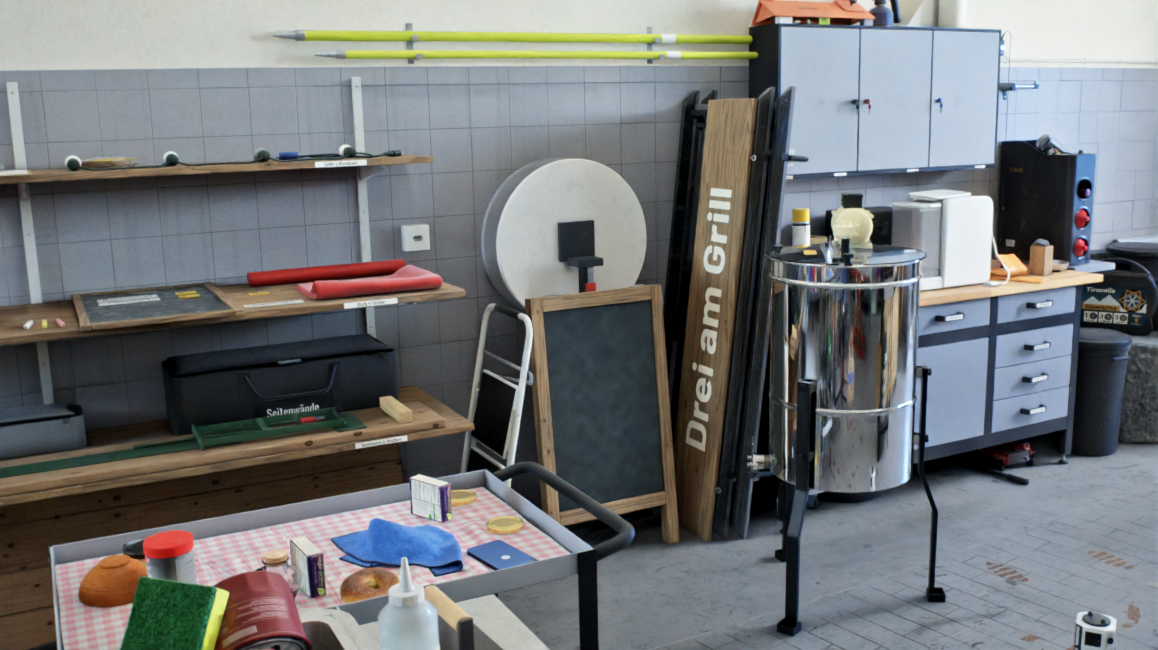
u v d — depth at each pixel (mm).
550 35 3842
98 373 3374
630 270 4007
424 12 3673
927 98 4505
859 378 3143
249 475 3574
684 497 4097
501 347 4002
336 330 3705
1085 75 5201
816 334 3156
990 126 4698
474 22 3760
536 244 3814
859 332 3117
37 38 3151
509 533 1942
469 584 1690
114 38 3247
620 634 3282
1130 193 5495
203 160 3416
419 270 3439
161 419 3485
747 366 3970
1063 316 4538
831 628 3284
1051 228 4796
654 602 3492
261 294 3298
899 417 3210
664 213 4231
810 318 3159
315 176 3587
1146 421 4938
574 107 3980
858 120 4360
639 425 3877
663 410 3911
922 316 4159
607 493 3829
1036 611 3351
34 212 3217
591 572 1788
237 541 1936
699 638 3244
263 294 3300
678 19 4128
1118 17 5257
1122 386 4767
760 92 4250
